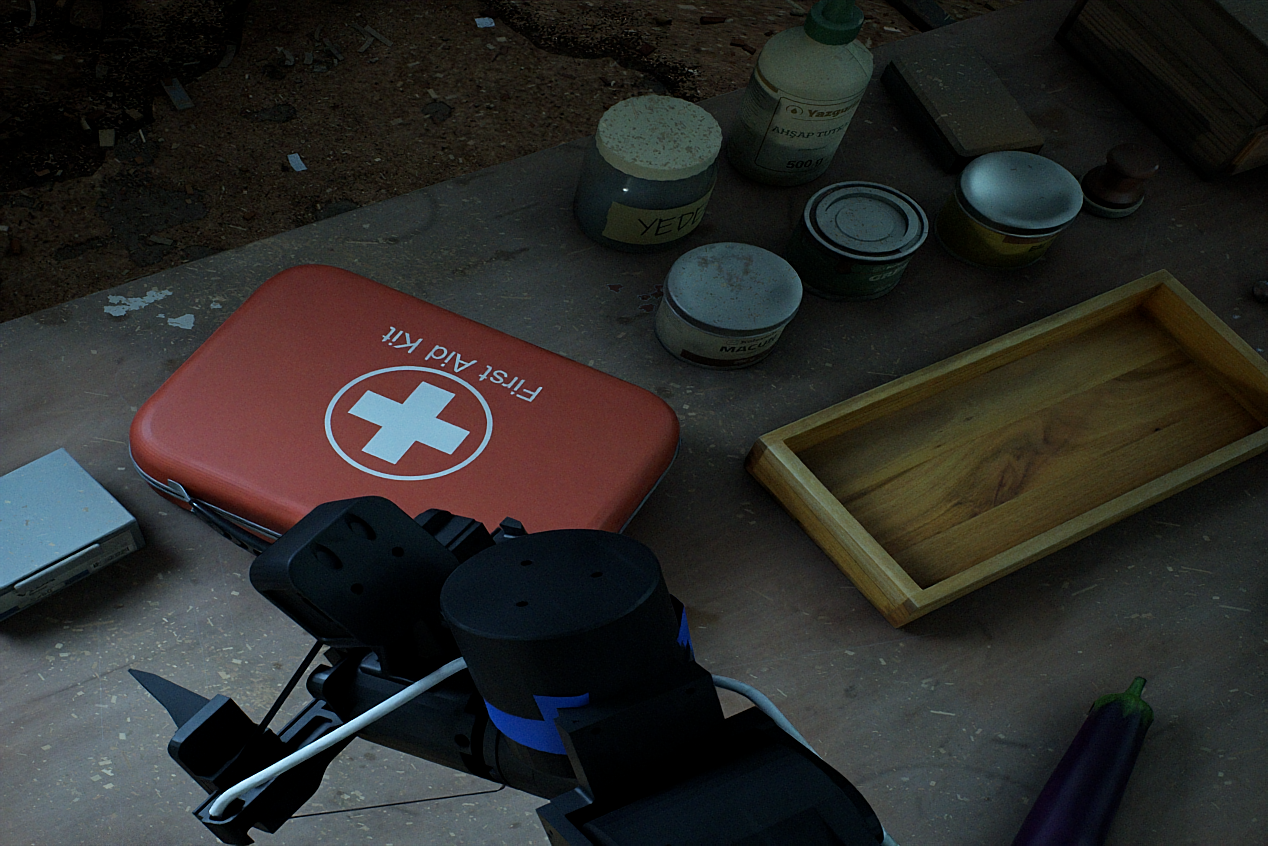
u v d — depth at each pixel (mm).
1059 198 1088
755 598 975
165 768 880
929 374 1013
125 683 903
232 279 1054
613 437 930
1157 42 1163
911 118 1189
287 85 2101
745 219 1127
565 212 1113
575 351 1054
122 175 1996
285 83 2103
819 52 1025
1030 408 1057
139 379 1007
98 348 1015
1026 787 929
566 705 483
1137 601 1002
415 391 931
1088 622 991
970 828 912
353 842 870
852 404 995
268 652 922
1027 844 876
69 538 894
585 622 470
